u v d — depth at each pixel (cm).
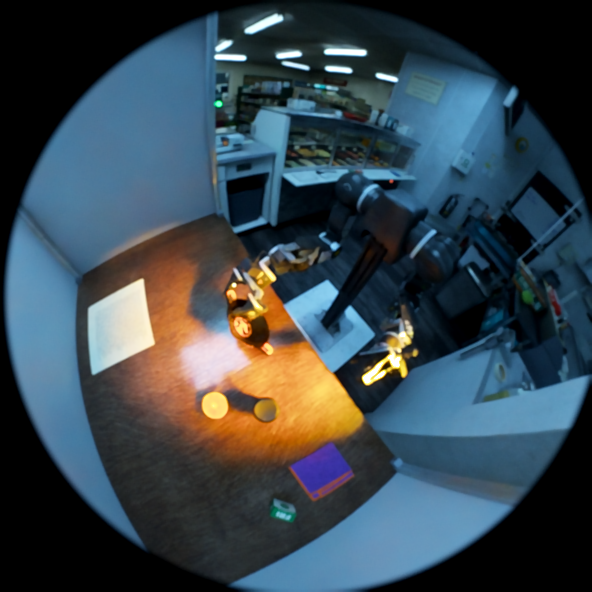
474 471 35.7
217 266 71.1
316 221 227.4
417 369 136.8
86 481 16.1
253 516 30.1
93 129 23.4
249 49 229.4
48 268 32.6
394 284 195.9
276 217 185.9
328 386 55.5
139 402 40.2
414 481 33.1
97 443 27.6
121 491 22.5
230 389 49.9
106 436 30.2
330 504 35.1
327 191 194.8
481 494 14.5
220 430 43.0
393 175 208.7
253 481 36.6
